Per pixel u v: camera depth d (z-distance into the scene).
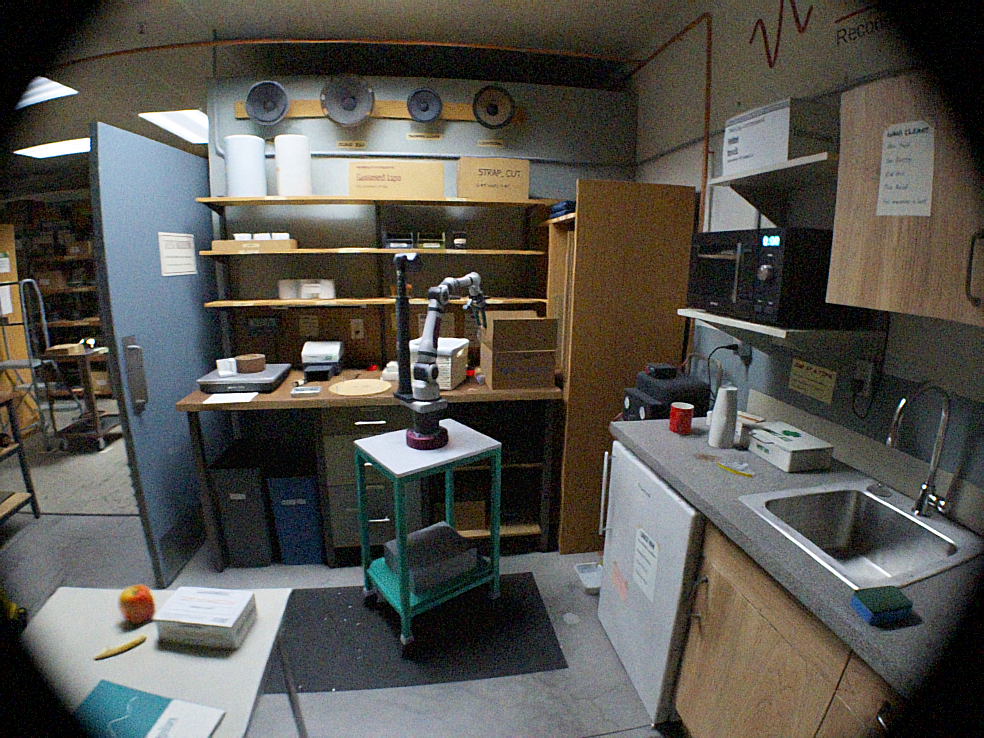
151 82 2.822
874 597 0.740
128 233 1.836
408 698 1.584
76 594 0.977
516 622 1.967
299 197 2.255
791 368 1.616
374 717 1.500
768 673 0.973
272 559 2.311
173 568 2.128
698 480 1.295
